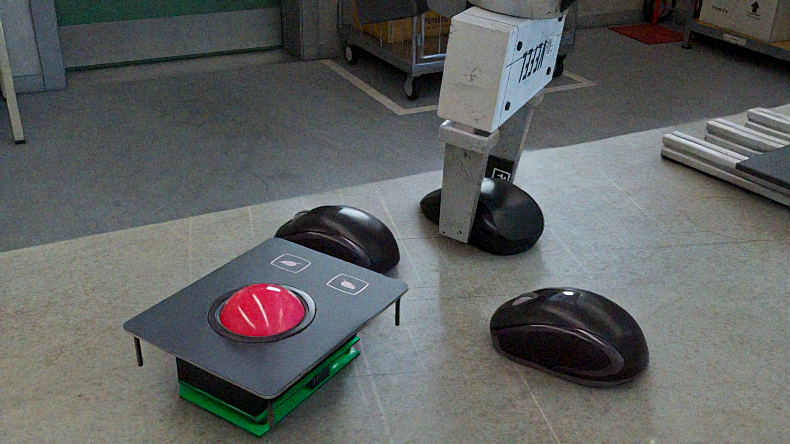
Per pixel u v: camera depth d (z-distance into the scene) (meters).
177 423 0.432
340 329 0.437
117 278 0.559
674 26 4.512
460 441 0.425
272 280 0.480
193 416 0.437
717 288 0.565
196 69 3.598
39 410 0.439
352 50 3.671
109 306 0.529
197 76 3.526
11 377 0.463
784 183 0.659
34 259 0.579
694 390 0.466
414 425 0.435
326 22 3.750
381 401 0.451
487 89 0.521
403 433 0.429
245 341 0.425
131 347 0.490
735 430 0.437
